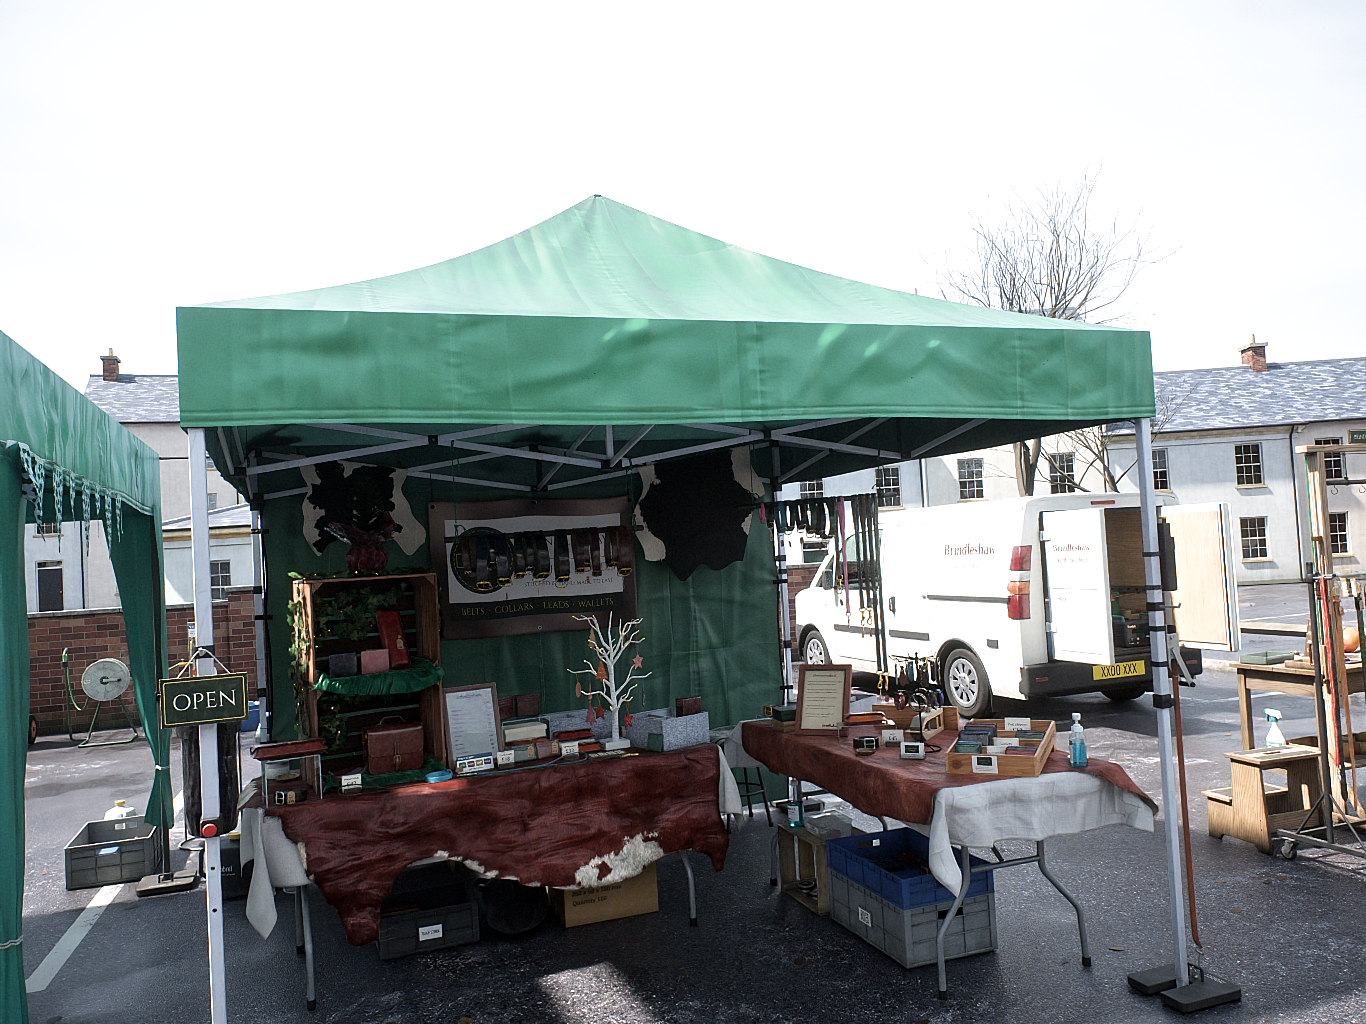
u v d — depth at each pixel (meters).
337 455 4.054
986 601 8.489
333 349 2.648
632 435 5.997
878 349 3.176
